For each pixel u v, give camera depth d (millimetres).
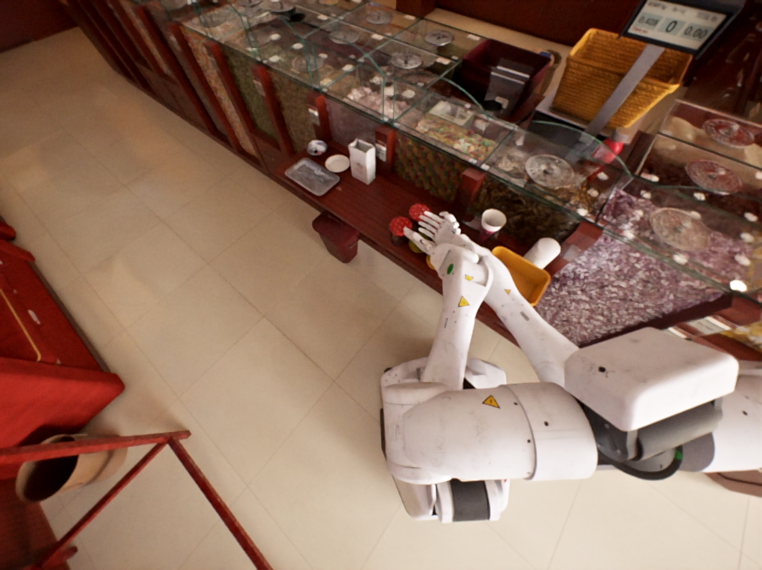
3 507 1161
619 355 268
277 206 2101
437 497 919
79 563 1170
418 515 1032
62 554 1136
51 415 1212
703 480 1258
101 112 2739
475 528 1196
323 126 1291
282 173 1275
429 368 588
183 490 1281
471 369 1193
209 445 1365
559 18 3026
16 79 3076
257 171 2289
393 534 1193
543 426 279
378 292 1741
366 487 1272
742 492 1184
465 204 1038
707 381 239
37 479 1146
